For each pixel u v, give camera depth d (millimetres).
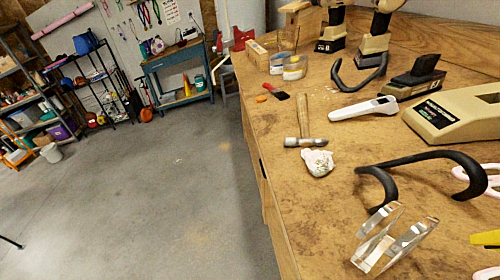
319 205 430
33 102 3818
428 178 392
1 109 3606
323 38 912
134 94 3362
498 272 271
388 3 582
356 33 964
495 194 332
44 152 3318
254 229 1354
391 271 315
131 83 3431
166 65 2686
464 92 429
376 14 645
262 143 638
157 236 1597
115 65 3264
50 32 3066
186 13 2637
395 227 354
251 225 1382
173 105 3077
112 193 2236
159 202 1867
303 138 554
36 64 3492
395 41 768
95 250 1723
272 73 955
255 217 1414
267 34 1476
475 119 381
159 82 3338
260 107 794
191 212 1649
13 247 2170
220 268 1251
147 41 2943
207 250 1366
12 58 2945
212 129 2453
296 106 714
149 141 2817
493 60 502
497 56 493
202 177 1903
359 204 403
